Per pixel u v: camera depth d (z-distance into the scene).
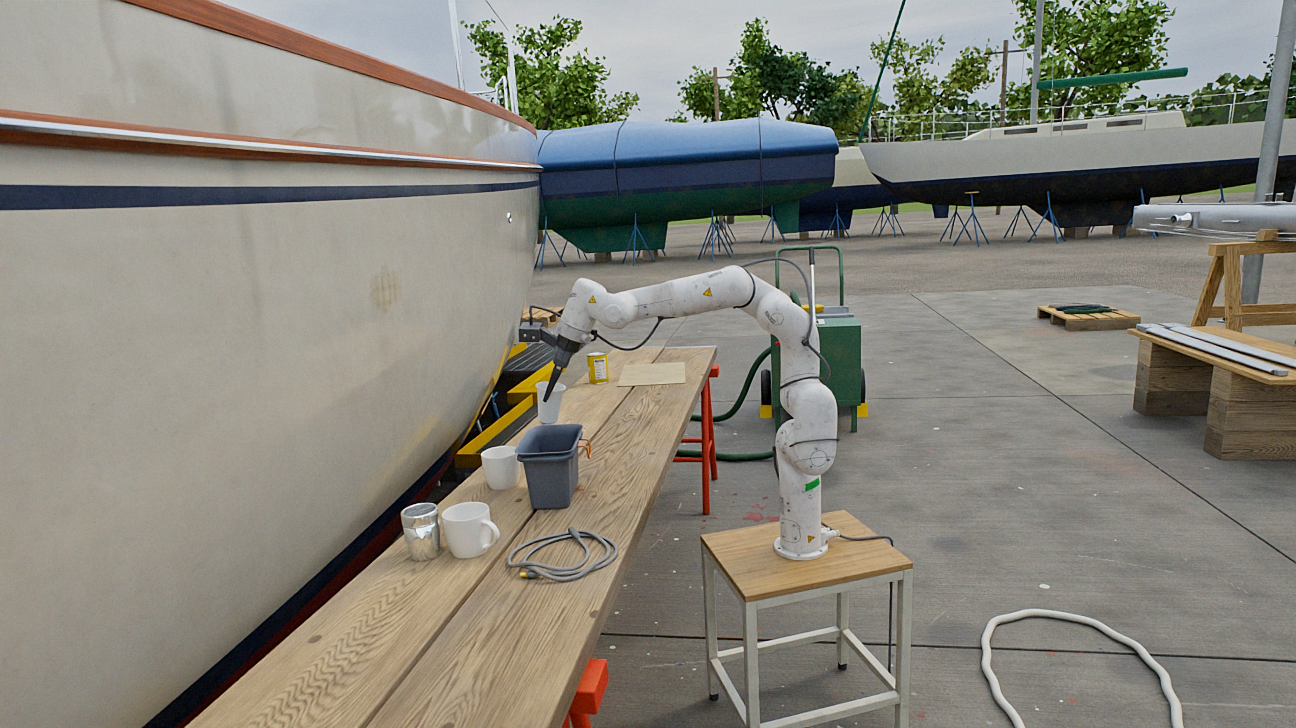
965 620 2.155
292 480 1.505
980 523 2.780
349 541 1.918
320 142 1.534
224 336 1.247
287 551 1.557
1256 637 1.992
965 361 5.453
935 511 2.912
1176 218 5.886
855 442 3.801
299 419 1.494
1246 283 6.122
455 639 1.098
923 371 5.227
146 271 1.081
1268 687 1.797
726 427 4.200
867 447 3.713
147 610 1.157
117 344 1.035
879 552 1.636
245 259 1.295
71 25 0.972
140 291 1.071
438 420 2.392
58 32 0.953
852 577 1.548
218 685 1.482
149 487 1.113
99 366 1.008
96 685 1.091
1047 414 4.059
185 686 1.338
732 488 3.289
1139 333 3.952
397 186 1.891
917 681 1.897
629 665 2.044
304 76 1.482
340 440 1.683
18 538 0.915
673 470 3.562
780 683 1.926
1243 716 1.706
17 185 0.895
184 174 1.154
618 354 3.238
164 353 1.119
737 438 3.990
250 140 1.272
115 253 1.029
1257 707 1.732
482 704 0.945
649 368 2.896
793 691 1.890
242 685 1.015
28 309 0.908
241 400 1.303
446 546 1.419
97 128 0.970
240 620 1.452
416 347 2.058
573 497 1.630
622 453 1.907
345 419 1.690
